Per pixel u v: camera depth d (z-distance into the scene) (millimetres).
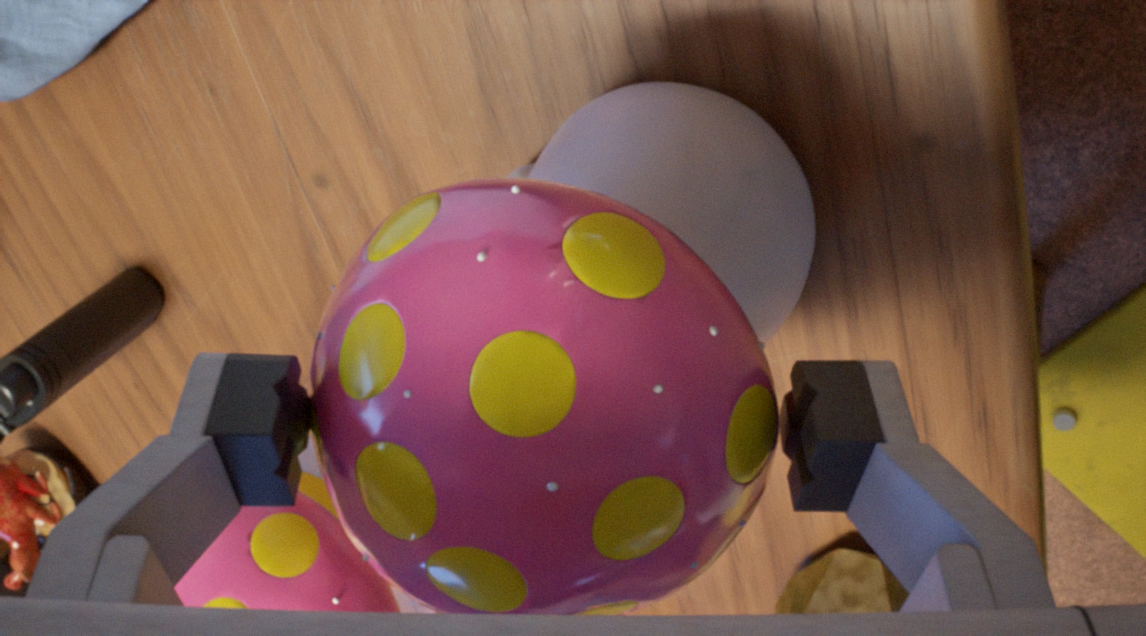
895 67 191
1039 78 653
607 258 133
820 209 214
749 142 189
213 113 271
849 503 144
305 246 285
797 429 147
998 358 216
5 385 277
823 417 136
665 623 105
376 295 139
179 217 301
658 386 130
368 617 105
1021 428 225
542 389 127
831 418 136
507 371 128
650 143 182
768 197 186
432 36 229
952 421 230
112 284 313
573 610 142
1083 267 713
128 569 115
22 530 398
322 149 262
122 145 293
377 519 137
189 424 132
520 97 229
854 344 230
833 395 138
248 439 132
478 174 246
